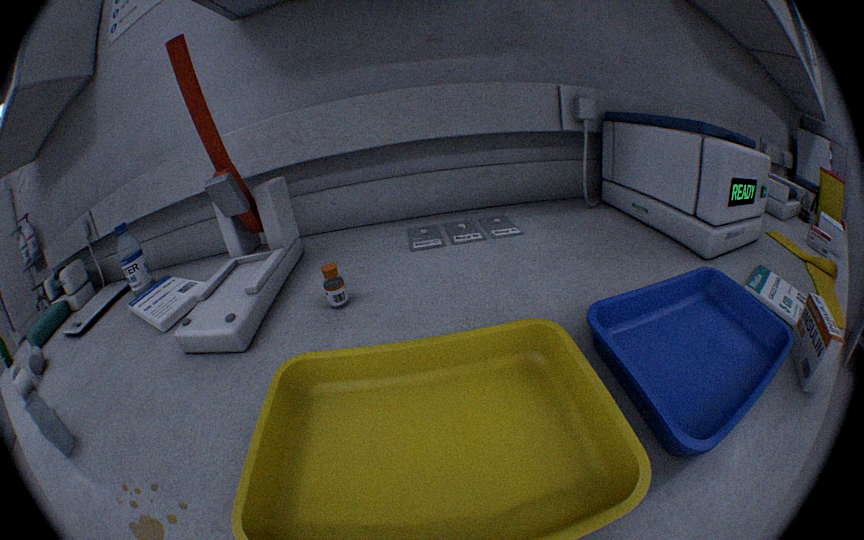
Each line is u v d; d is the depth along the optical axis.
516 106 0.423
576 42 0.406
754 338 0.124
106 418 0.130
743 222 0.235
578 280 0.278
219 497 0.105
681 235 0.295
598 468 0.106
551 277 0.291
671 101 0.455
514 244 0.376
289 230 0.394
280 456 0.133
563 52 0.418
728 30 0.283
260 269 0.313
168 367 0.214
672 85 0.435
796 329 0.081
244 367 0.219
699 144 0.225
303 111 0.398
